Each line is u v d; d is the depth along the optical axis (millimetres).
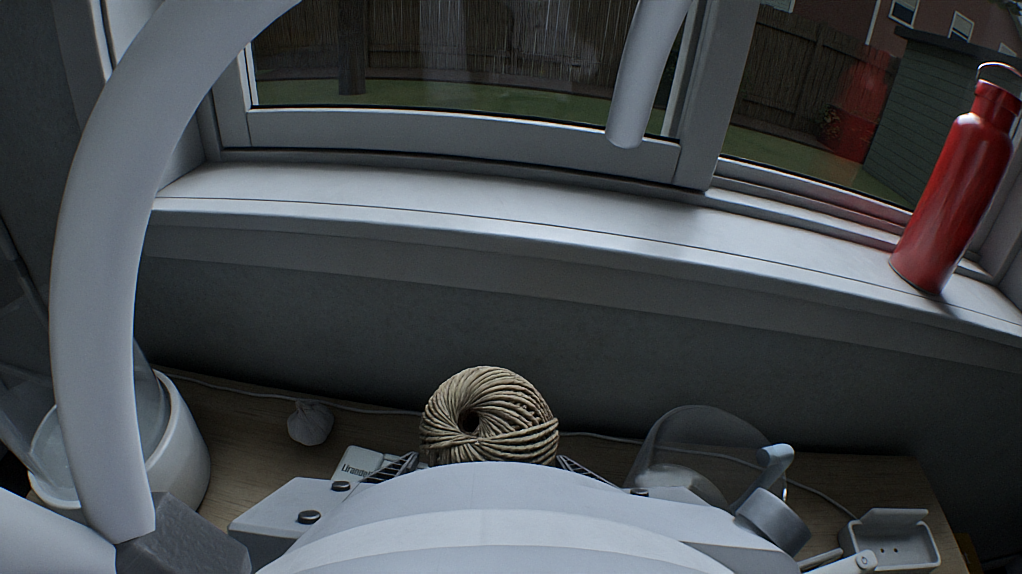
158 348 530
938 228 311
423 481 64
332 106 420
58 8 236
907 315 324
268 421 473
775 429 486
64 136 334
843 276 344
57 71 288
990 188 258
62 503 264
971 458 493
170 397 380
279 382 535
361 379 510
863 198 425
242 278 433
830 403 448
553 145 413
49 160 353
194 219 356
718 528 53
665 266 335
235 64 382
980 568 503
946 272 323
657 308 383
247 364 522
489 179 427
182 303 468
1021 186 334
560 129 402
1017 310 357
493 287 390
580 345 437
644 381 459
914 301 327
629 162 413
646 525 50
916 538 363
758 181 441
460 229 340
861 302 325
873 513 358
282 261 398
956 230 297
